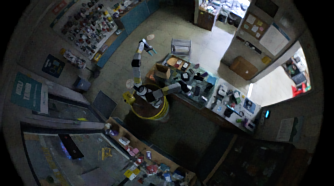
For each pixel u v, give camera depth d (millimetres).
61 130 1037
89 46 2482
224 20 2920
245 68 2039
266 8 508
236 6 1937
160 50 2917
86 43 2315
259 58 1488
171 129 2384
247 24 1086
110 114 2702
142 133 2461
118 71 2978
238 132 1575
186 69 1644
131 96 1125
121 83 2861
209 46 2724
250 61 1776
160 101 1533
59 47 1578
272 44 945
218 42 2716
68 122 1286
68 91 2292
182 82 1062
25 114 444
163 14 3360
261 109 1276
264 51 1242
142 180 1075
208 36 2816
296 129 351
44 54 1225
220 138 1820
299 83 1462
